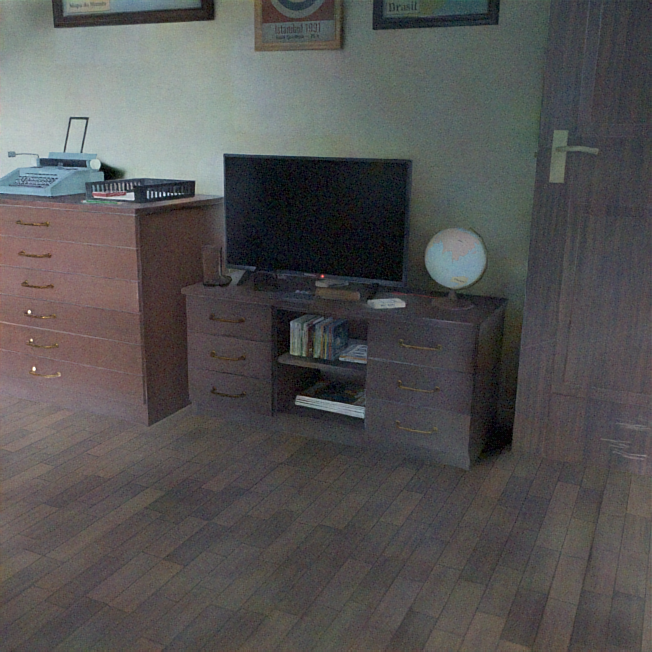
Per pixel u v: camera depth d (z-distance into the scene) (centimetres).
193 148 305.5
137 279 256.2
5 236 278.3
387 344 241.1
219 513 211.8
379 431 249.5
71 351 277.1
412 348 232.8
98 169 300.4
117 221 254.2
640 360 231.2
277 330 260.8
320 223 263.2
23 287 280.3
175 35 297.3
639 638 162.2
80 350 275.0
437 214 268.0
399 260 253.7
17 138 344.9
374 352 243.7
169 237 269.4
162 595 174.2
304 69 277.3
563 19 217.8
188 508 214.3
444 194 265.3
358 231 257.7
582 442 244.0
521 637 161.8
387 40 261.7
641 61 212.5
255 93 288.0
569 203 228.9
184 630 162.2
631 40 212.3
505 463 247.2
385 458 249.4
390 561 189.6
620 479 237.1
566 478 237.1
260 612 168.7
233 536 200.0
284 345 267.2
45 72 329.3
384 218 252.6
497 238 260.7
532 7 239.4
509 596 176.1
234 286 274.1
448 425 238.3
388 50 262.3
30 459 244.0
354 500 220.6
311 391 277.5
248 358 265.6
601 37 215.1
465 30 249.8
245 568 185.5
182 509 213.7
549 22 219.4
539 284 237.8
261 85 286.2
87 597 173.0
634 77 214.2
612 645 159.8
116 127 319.6
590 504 220.7
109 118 320.1
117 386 271.2
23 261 277.3
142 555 190.4
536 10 239.1
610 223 225.6
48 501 216.9
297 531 203.0
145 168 317.9
